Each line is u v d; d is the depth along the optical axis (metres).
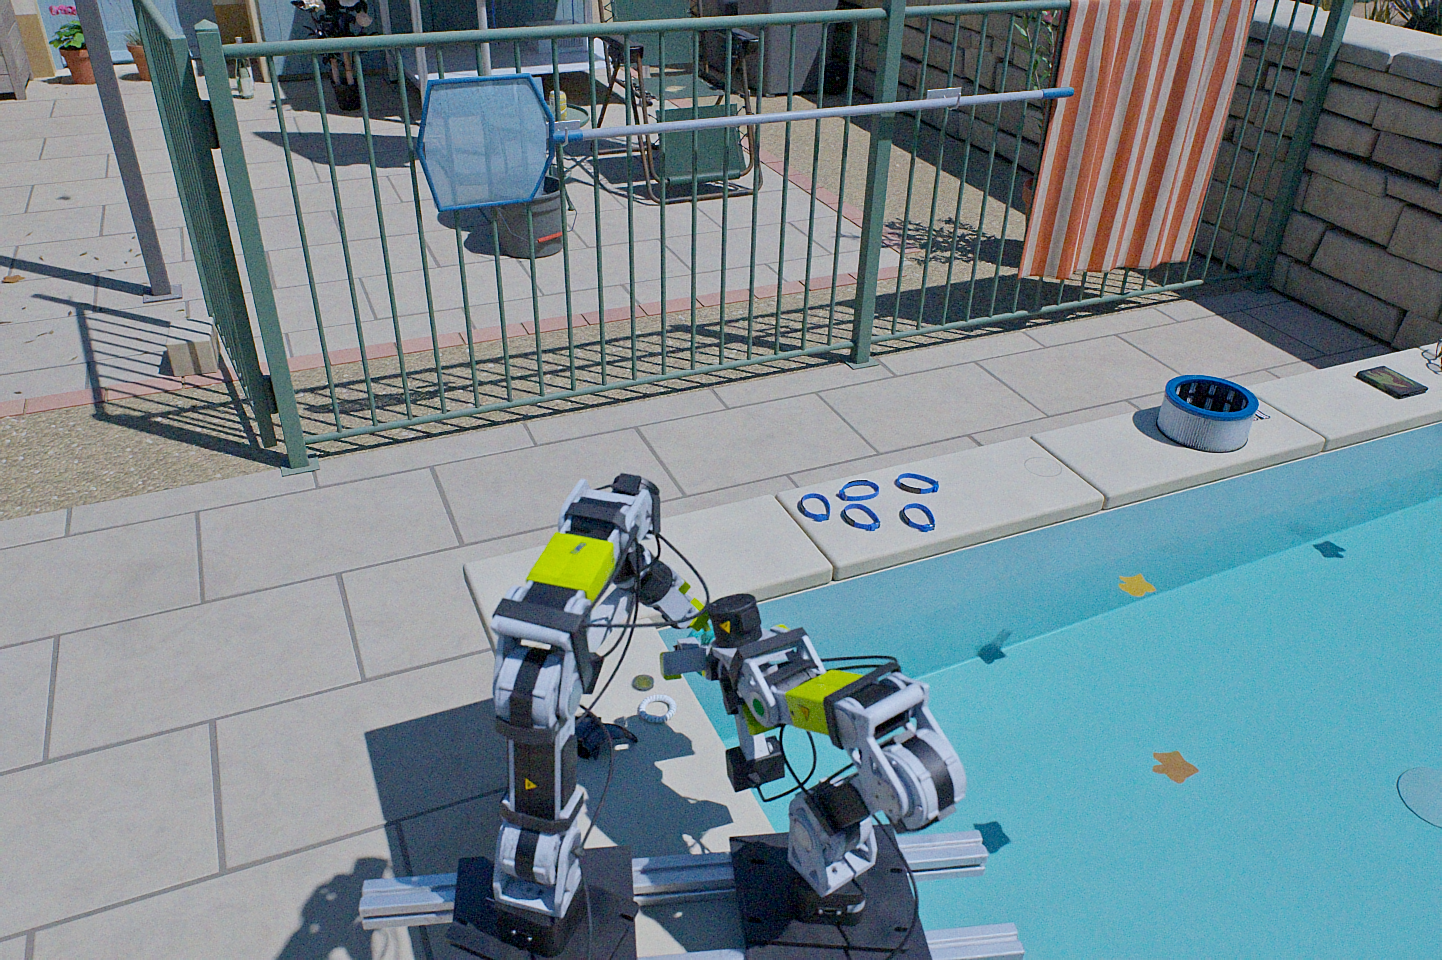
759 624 1.234
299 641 2.474
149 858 1.976
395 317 2.983
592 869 1.309
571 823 1.152
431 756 2.201
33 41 6.593
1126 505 2.160
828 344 3.638
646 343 3.808
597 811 1.175
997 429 3.370
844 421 3.389
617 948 1.221
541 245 4.401
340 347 3.714
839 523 2.012
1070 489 2.130
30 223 4.613
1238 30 3.649
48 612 2.531
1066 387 3.617
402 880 1.295
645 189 5.193
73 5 6.764
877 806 1.076
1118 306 4.194
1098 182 3.750
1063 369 3.728
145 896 1.911
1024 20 4.042
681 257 4.479
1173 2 3.490
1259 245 4.392
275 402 2.993
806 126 6.204
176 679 2.360
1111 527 2.172
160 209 4.793
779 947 1.229
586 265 4.382
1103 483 2.151
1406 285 3.847
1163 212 3.888
